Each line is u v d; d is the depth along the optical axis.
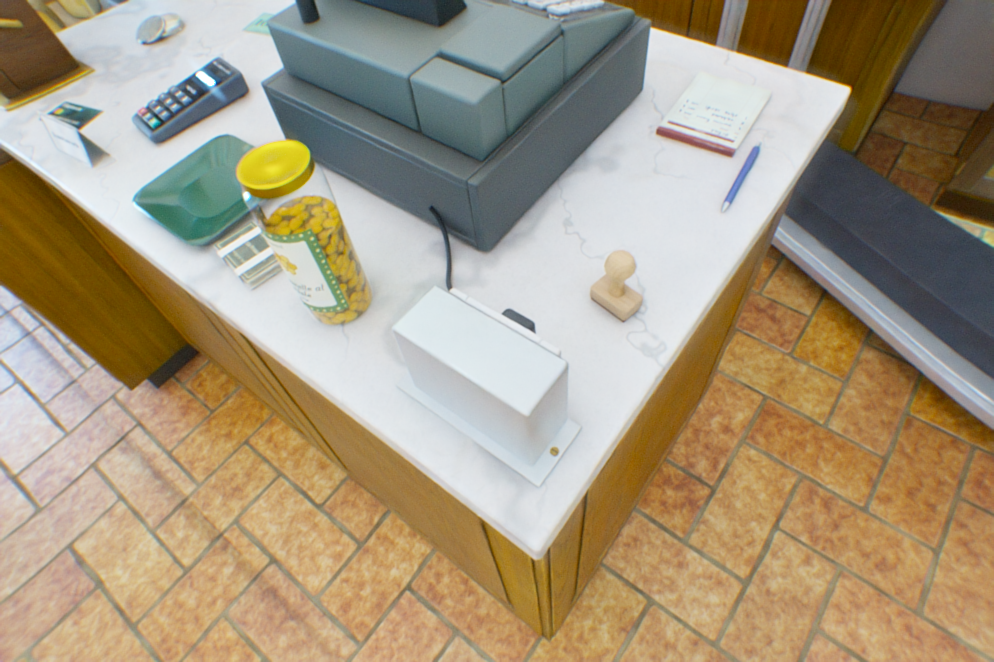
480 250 0.690
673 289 0.632
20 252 1.235
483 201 0.620
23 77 0.966
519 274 0.663
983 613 1.232
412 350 0.509
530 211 0.720
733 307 1.006
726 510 1.391
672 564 1.333
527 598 0.898
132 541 1.471
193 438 1.629
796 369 1.588
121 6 1.150
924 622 1.224
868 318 1.514
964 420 1.463
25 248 1.238
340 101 0.701
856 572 1.286
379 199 0.757
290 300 0.670
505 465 0.533
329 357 0.620
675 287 0.633
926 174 1.966
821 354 1.608
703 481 1.437
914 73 2.157
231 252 0.704
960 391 1.364
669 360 0.589
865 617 1.235
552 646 1.259
